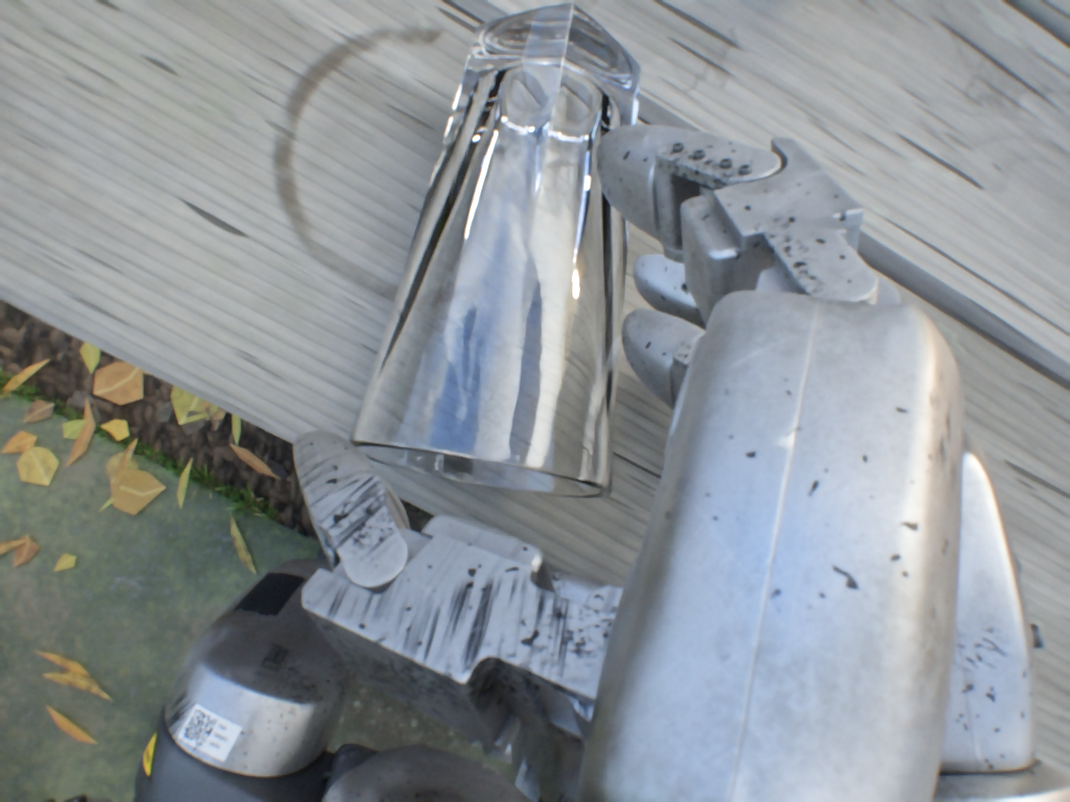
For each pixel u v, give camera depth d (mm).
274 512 1031
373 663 119
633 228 297
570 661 100
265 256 269
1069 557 326
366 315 274
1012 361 329
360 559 121
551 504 282
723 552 81
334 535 126
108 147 261
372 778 336
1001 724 160
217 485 1020
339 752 380
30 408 978
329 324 271
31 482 971
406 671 112
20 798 940
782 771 71
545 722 116
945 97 333
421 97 284
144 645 985
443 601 112
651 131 166
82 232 256
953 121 332
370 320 274
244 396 264
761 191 132
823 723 72
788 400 89
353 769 345
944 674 77
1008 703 159
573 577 218
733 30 314
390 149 281
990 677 159
